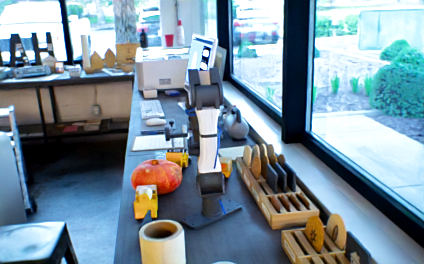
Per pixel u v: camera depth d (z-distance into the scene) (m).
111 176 3.850
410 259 0.967
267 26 15.031
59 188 3.635
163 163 1.464
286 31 1.654
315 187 1.360
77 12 12.741
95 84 4.682
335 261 0.969
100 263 2.538
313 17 1.638
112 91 4.733
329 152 1.525
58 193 3.536
